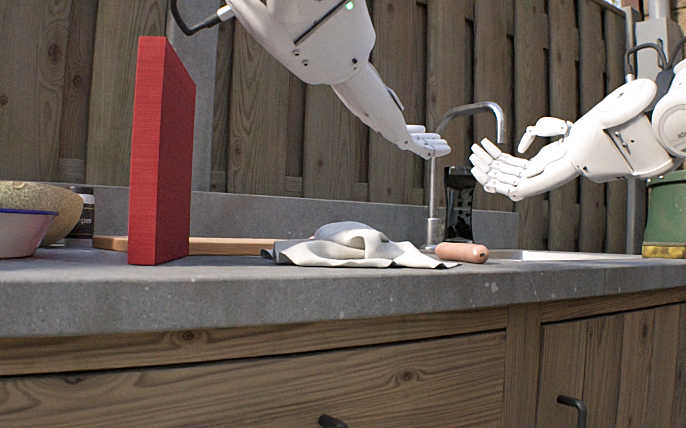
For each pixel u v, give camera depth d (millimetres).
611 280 778
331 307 507
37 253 645
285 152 1270
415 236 1387
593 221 1979
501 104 1684
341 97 591
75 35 1039
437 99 1532
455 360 632
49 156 990
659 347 924
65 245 874
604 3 2031
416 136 655
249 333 490
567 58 1888
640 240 2137
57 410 398
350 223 696
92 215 888
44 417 392
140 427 434
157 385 442
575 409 775
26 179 967
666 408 953
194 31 507
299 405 517
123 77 1064
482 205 1636
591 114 661
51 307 375
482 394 659
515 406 698
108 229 981
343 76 531
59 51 994
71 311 383
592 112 663
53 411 396
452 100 1565
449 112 1281
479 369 655
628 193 2123
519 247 1736
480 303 618
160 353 445
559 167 710
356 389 554
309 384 523
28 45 961
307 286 493
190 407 458
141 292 412
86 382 411
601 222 2011
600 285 761
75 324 385
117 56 1056
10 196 712
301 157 1331
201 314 439
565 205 1876
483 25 1640
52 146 992
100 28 1035
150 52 526
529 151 1761
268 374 499
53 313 376
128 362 431
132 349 433
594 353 800
